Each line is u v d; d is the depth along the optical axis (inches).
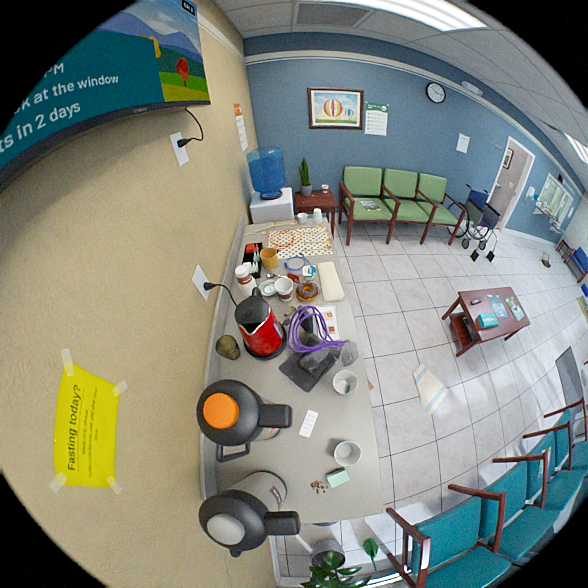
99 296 9.65
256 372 28.46
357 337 30.80
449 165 76.49
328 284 36.61
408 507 32.52
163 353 17.16
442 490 33.13
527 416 36.97
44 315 4.63
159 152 14.57
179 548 6.21
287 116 62.70
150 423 12.60
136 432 10.51
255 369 28.75
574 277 76.51
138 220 13.74
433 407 51.20
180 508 10.59
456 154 69.53
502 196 99.69
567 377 35.18
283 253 43.39
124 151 9.48
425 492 34.46
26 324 3.15
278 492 14.89
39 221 3.51
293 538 30.06
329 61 39.26
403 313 73.30
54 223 4.82
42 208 3.47
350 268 88.80
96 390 7.94
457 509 19.05
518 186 73.85
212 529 6.78
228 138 36.18
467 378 54.47
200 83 12.95
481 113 42.01
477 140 57.52
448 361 59.65
